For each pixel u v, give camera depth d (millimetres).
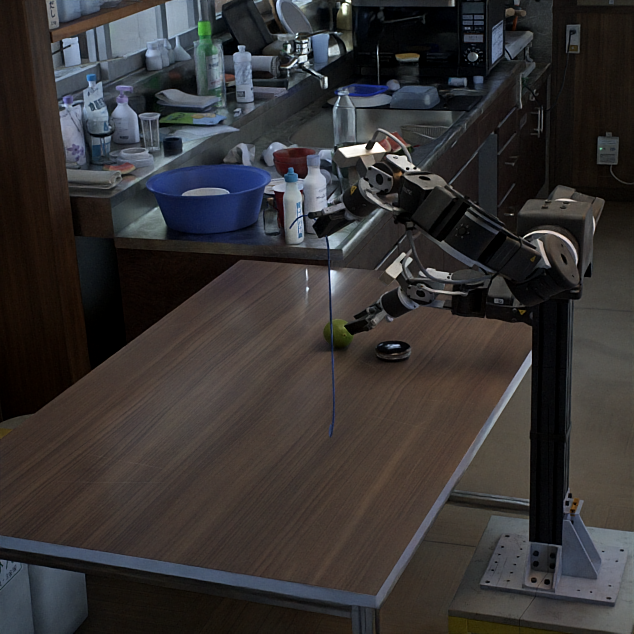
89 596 3438
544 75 6169
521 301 2218
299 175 3940
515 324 2936
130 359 2840
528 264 2143
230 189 3737
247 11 5174
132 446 2456
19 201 3445
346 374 2721
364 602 1979
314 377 2713
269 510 2215
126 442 2472
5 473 2377
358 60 5402
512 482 3909
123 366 2806
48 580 3129
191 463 2383
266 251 3437
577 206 2340
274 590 2027
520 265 2131
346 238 3452
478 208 2032
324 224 2331
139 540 2142
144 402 2634
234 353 2847
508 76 5289
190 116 4238
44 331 3576
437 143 4362
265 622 3298
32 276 3521
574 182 6510
